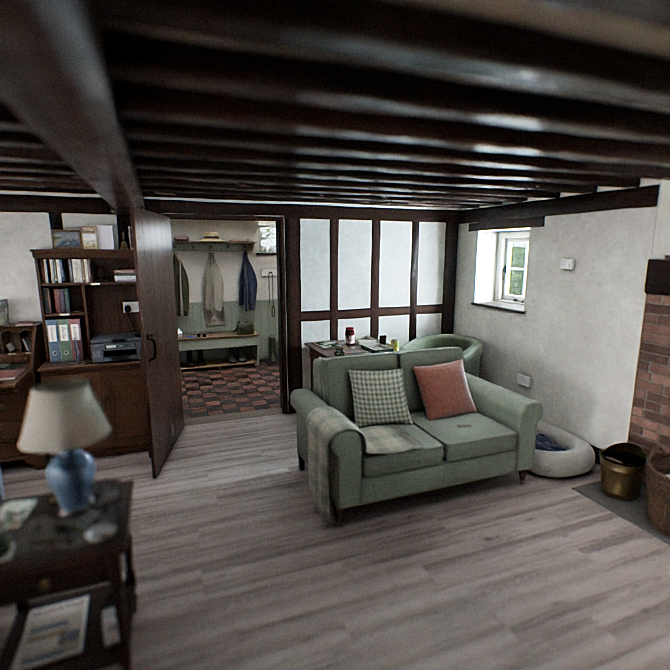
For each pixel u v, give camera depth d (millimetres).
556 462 3272
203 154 2115
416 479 2849
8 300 3558
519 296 4648
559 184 3288
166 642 1948
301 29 910
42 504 1848
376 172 2785
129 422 3712
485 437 2996
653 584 2283
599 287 3458
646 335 3147
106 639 1717
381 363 3325
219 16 854
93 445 3642
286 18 888
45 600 1965
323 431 2670
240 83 1213
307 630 2008
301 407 3113
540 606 2142
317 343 4508
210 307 6533
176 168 2410
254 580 2313
